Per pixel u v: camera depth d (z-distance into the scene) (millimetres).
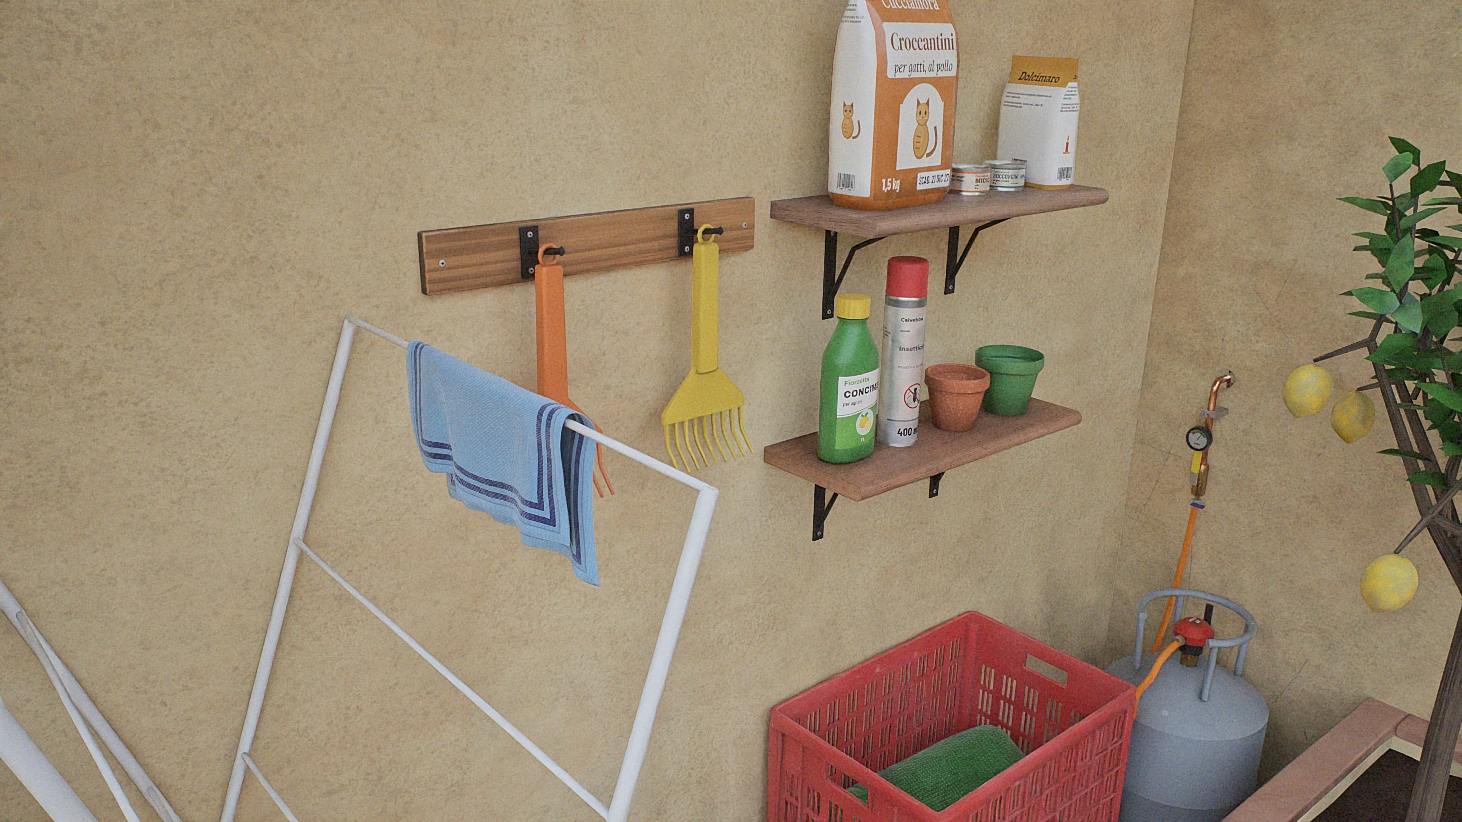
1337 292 2073
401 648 1389
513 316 1372
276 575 1260
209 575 1212
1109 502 2438
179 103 1078
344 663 1343
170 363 1132
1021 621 2326
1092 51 1989
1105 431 2350
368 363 1267
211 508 1195
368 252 1235
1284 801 1869
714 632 1742
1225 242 2211
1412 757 2074
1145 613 2143
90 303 1072
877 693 2018
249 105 1118
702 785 1815
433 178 1261
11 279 1026
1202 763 2076
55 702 1143
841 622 1940
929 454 1691
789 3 1524
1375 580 1438
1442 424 1478
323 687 1333
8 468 1063
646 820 1751
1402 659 2114
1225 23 2129
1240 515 2298
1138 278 2281
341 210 1204
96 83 1030
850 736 2002
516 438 974
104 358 1092
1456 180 1597
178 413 1149
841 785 2017
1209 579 2378
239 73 1105
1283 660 2290
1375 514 2100
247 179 1135
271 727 1303
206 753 1260
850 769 1716
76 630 1139
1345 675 2201
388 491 1323
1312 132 2051
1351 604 2165
